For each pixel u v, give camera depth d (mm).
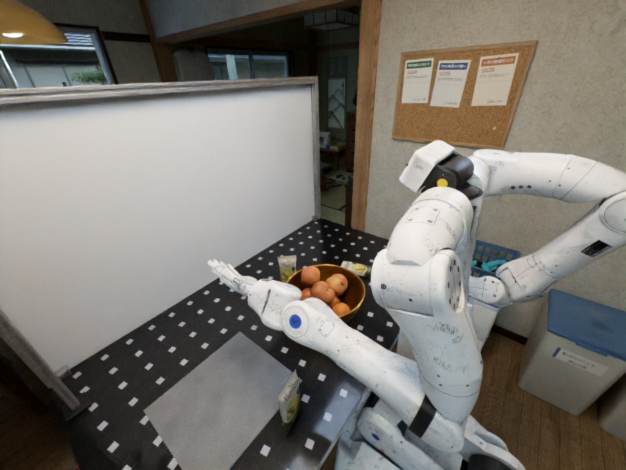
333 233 1606
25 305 761
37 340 806
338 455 941
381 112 1669
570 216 1307
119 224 887
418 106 1513
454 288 362
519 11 1133
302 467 648
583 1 1021
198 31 2366
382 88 1606
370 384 499
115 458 678
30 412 1464
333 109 4966
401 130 1626
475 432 934
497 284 742
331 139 5235
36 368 674
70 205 774
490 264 1547
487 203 1510
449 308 340
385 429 880
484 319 1439
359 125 1785
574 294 1430
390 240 406
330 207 3603
